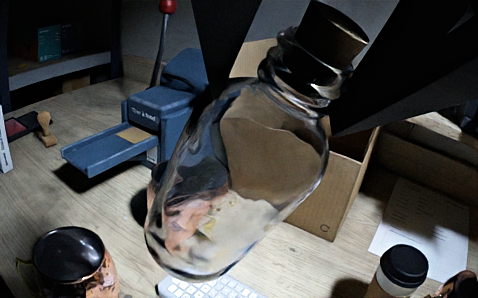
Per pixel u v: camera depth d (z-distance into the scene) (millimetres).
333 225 475
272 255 457
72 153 500
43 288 264
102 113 828
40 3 1376
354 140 712
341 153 750
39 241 294
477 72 51
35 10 1428
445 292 285
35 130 703
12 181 522
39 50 905
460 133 392
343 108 86
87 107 855
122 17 1063
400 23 71
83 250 353
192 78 627
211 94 76
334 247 480
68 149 500
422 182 676
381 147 711
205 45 60
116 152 500
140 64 1057
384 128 714
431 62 60
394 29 73
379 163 727
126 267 405
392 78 71
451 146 627
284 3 740
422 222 546
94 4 1126
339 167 437
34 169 568
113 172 597
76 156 494
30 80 862
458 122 424
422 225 538
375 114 74
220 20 53
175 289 369
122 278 388
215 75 69
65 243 338
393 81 70
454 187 628
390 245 488
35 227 435
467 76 53
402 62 74
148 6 979
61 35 977
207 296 364
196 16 53
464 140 390
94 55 1046
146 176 599
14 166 565
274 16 768
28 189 512
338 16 64
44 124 635
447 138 628
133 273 398
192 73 632
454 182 625
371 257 463
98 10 1124
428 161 653
